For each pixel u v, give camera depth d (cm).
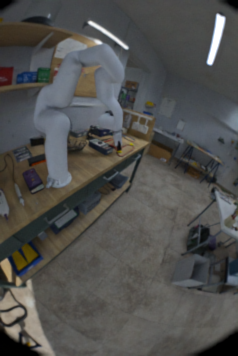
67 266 72.5
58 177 43.7
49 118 29.6
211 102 202.8
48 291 45.0
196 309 34.5
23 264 44.6
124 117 130.2
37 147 66.9
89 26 41.4
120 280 72.6
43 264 54.3
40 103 30.7
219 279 56.2
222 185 263.9
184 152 300.9
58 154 38.0
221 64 70.4
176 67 171.5
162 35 75.0
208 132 243.4
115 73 31.7
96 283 66.2
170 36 70.8
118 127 54.5
